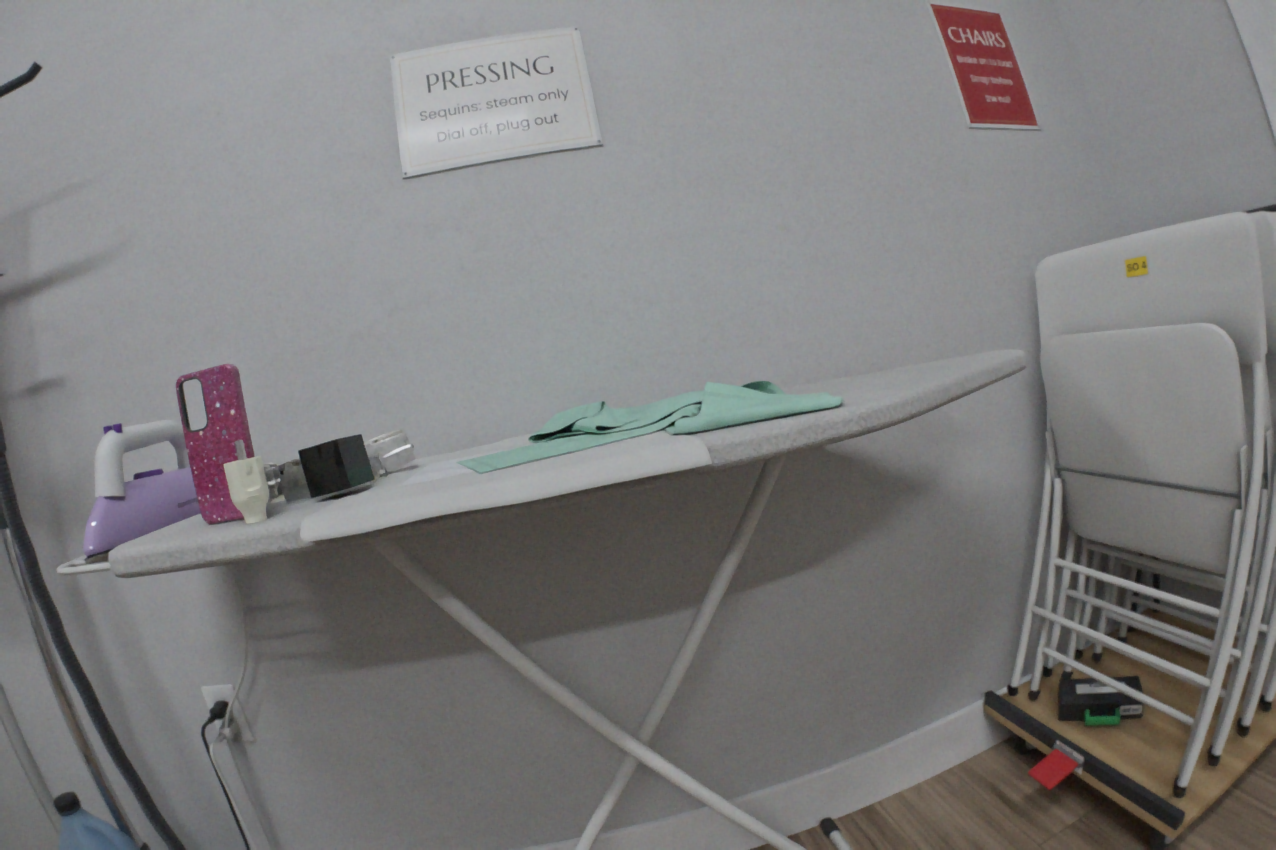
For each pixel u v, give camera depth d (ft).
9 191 2.354
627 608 2.940
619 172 2.907
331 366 2.713
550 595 2.883
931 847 2.615
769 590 3.051
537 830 2.882
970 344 3.224
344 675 2.728
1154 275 2.307
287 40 2.629
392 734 2.764
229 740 2.529
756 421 1.812
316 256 2.692
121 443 1.777
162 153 2.536
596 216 2.893
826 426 1.668
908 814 2.952
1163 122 2.822
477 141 2.787
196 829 2.562
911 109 3.159
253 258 2.641
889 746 3.151
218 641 2.620
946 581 3.225
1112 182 3.420
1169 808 1.693
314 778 2.694
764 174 3.019
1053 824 2.402
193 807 2.565
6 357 2.384
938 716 3.252
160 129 2.528
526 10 2.821
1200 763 1.901
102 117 2.457
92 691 1.968
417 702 2.785
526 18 2.822
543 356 2.865
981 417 3.242
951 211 3.200
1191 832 1.822
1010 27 3.301
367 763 2.742
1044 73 3.345
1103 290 2.661
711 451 1.618
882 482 3.141
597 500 2.911
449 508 1.478
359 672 2.740
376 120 2.721
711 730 3.019
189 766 2.571
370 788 2.743
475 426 2.822
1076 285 2.845
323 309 2.703
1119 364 2.431
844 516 3.109
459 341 2.805
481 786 2.835
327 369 2.711
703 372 2.981
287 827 2.661
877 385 2.128
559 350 2.876
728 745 3.036
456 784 2.815
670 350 2.955
